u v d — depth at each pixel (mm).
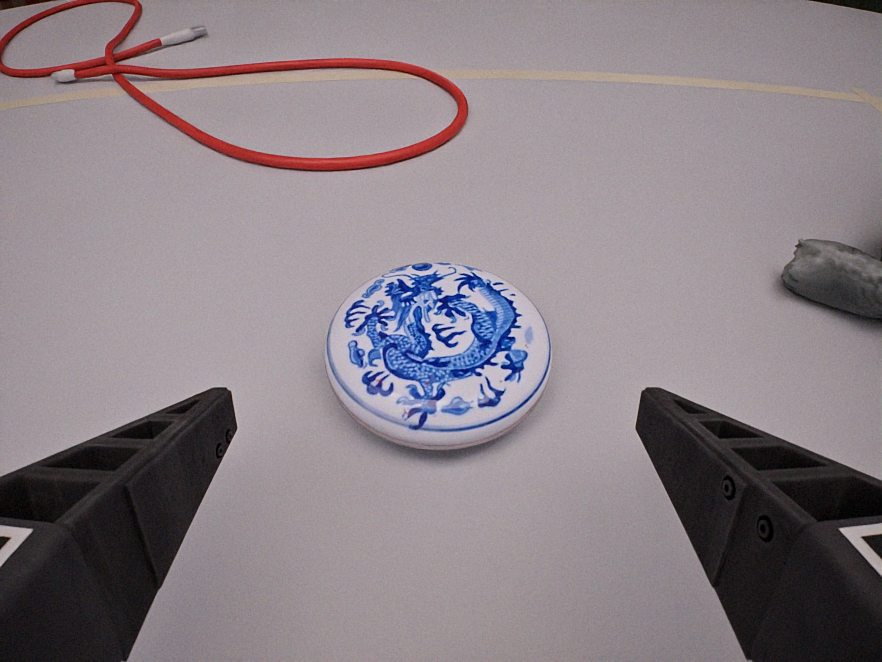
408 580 139
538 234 237
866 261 186
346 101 320
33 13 486
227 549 143
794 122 329
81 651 70
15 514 83
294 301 206
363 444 166
